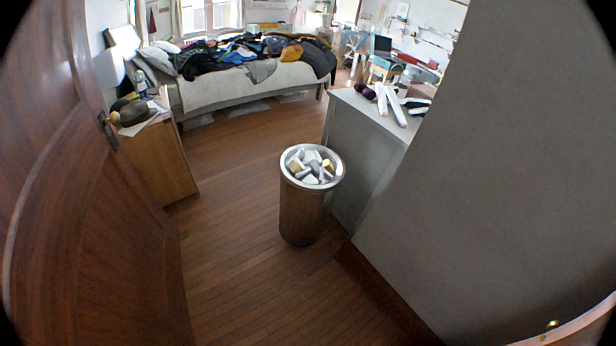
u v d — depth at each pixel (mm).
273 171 1673
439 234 562
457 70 344
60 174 232
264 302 985
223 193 1454
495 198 371
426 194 562
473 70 311
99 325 224
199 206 1342
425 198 570
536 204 269
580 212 148
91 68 324
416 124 800
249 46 1801
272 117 2254
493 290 408
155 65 1318
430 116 460
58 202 215
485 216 408
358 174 987
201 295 939
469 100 353
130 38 1255
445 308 607
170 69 1422
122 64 853
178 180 1184
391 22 3522
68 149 267
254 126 2090
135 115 769
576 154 148
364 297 1065
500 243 378
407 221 665
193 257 1085
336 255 1186
